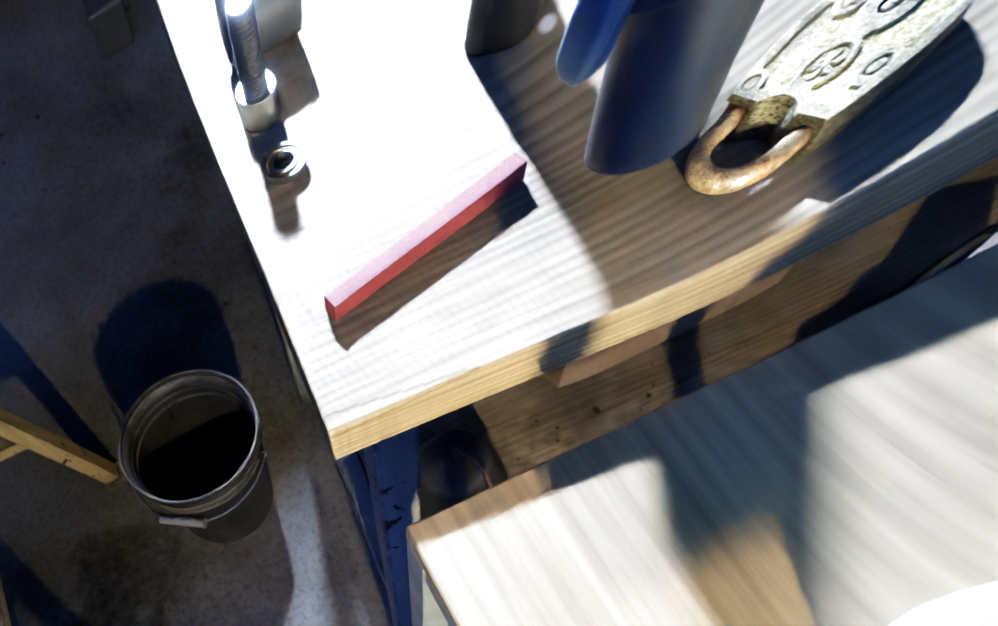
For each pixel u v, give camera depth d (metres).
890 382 0.377
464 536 0.413
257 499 1.263
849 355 0.386
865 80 0.367
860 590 0.351
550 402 0.979
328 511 1.329
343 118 0.479
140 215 1.691
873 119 0.378
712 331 0.947
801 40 0.383
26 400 1.615
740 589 0.365
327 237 0.453
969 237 0.906
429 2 0.484
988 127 0.371
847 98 0.367
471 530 0.413
